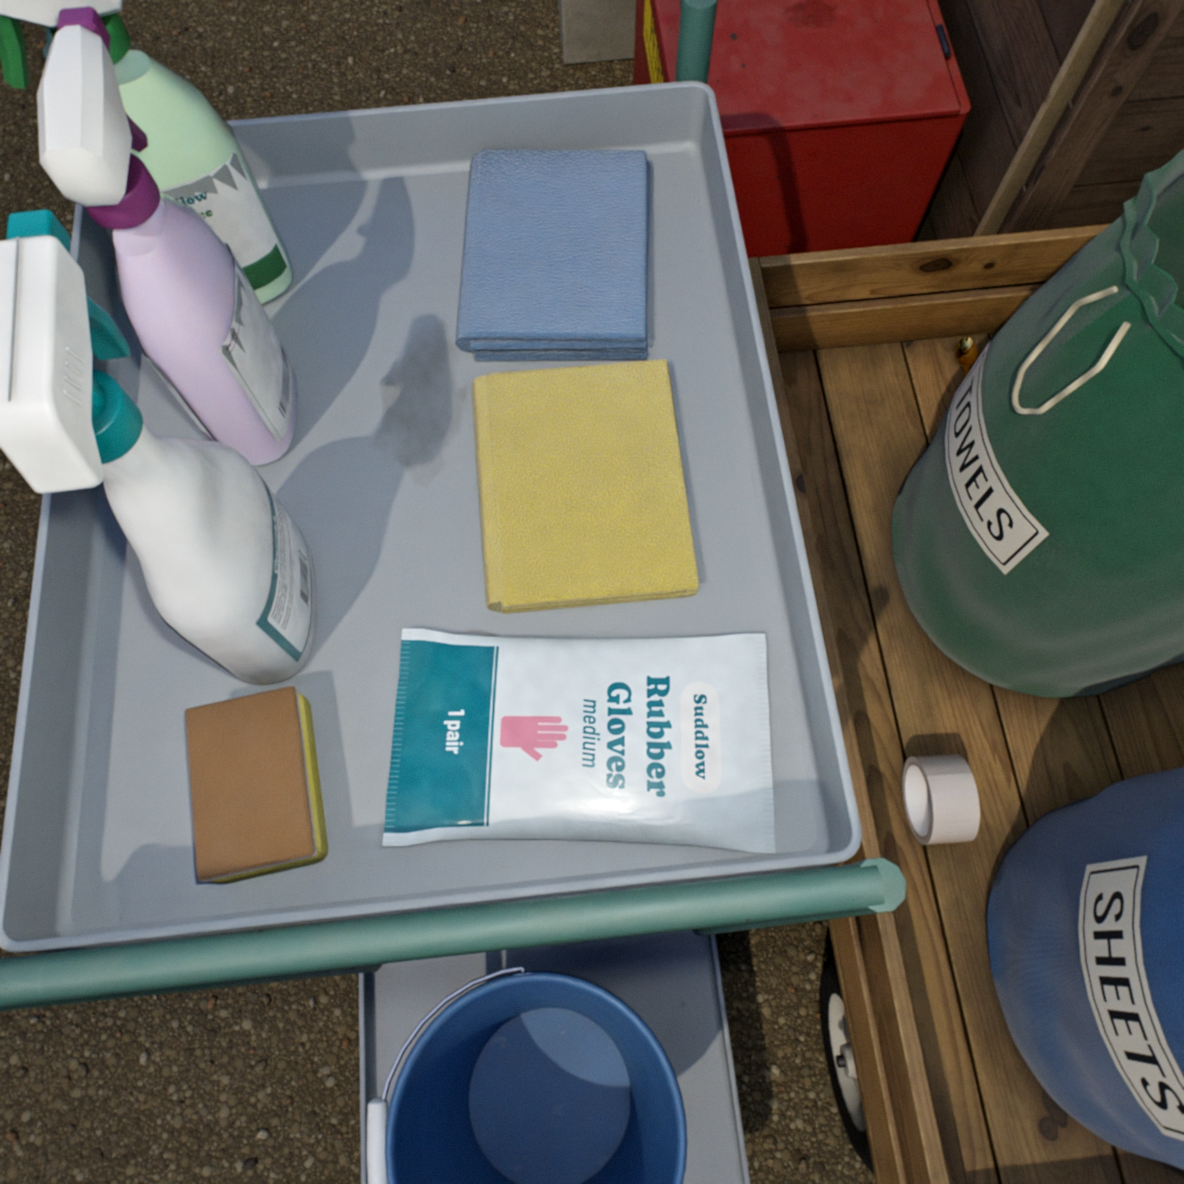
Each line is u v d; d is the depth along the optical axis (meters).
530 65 1.909
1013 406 0.800
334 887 0.517
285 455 0.613
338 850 0.524
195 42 1.942
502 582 0.556
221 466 0.461
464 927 0.408
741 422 0.617
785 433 1.033
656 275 0.660
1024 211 1.152
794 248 1.397
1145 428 0.704
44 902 0.501
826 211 1.331
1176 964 0.670
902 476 1.218
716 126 0.640
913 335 1.278
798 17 1.239
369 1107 0.906
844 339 1.270
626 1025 0.967
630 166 0.669
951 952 1.015
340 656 0.564
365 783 0.537
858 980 0.940
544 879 0.517
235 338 0.513
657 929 0.412
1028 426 0.804
